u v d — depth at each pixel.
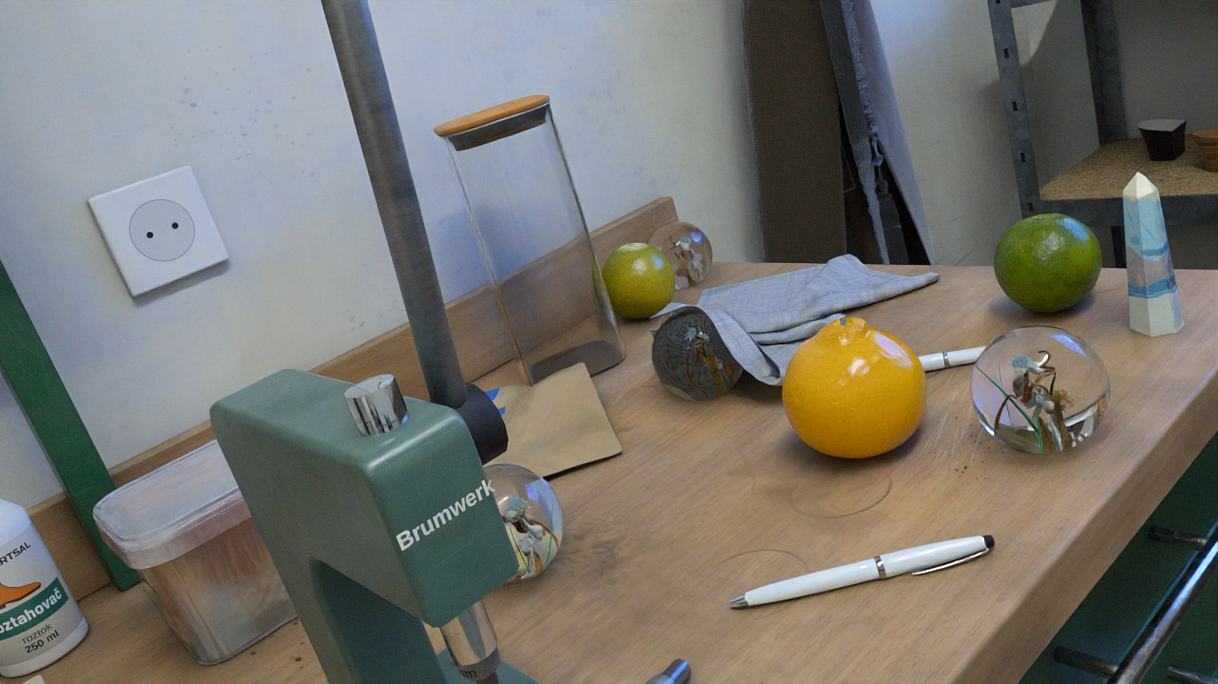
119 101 0.781
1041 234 0.707
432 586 0.325
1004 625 0.452
